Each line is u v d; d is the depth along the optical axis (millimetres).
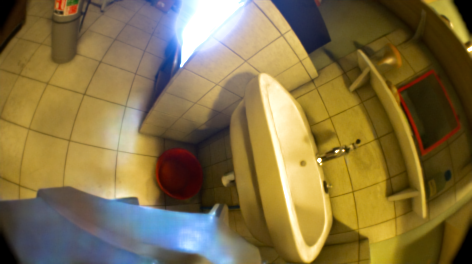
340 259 266
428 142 205
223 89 600
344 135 469
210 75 516
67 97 495
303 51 448
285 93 456
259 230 257
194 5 1771
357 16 442
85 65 615
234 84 581
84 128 558
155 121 737
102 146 619
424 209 133
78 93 560
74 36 421
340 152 351
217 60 457
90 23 649
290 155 500
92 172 529
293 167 483
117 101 766
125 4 979
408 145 233
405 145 254
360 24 436
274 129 265
